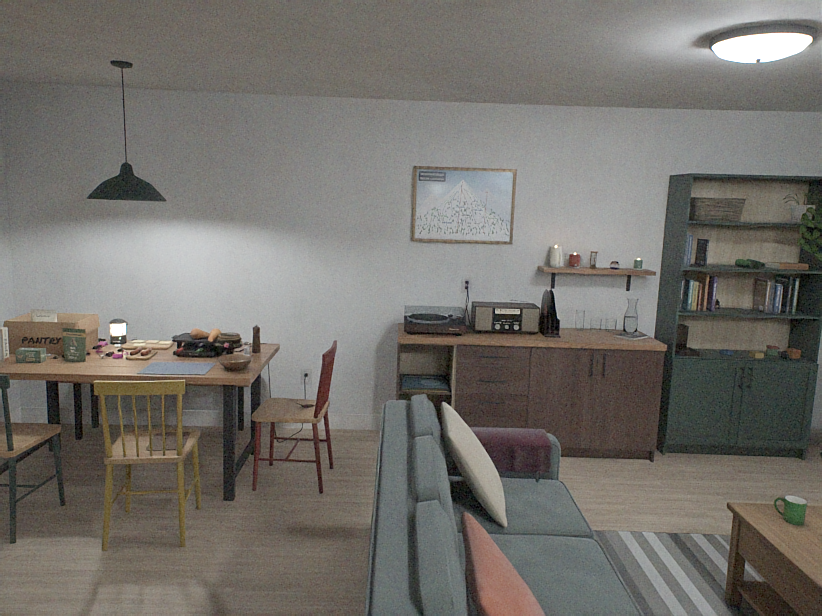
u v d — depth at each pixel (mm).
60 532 3371
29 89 4568
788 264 4584
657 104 4488
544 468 3177
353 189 4709
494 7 2409
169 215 4715
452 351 4512
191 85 4366
